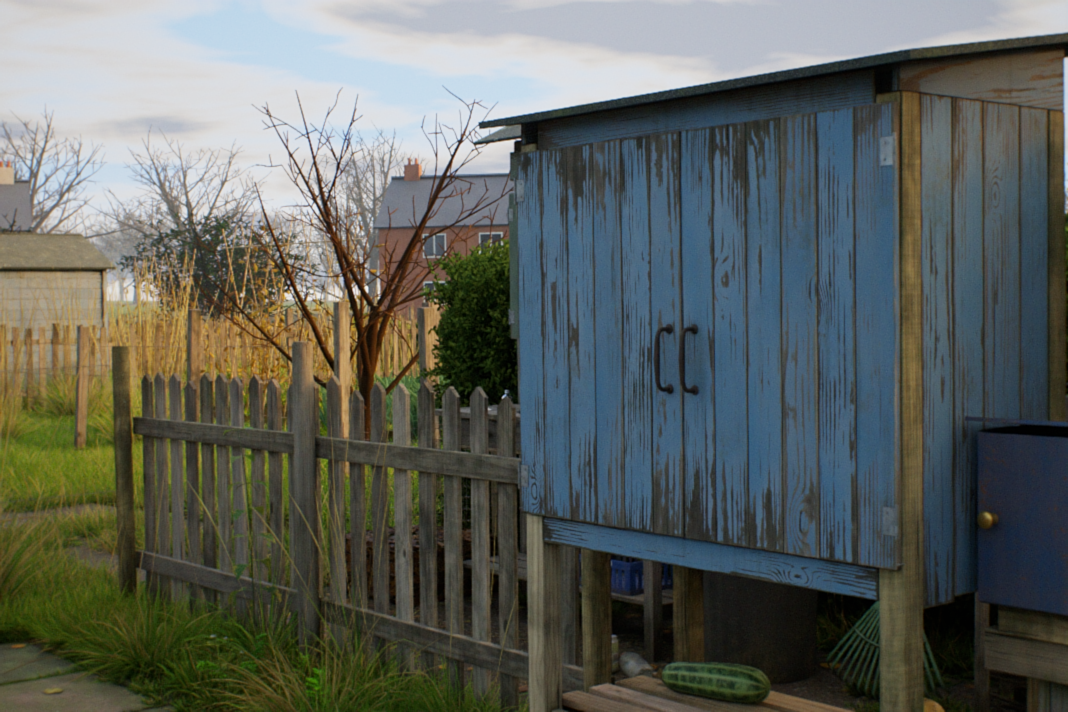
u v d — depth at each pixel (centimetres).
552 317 347.2
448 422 440.6
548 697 357.7
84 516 841.0
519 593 628.8
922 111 276.7
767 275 296.1
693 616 388.7
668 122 318.6
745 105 301.6
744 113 301.9
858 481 280.4
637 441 326.5
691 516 314.5
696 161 310.0
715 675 354.6
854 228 279.3
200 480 1005.0
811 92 288.4
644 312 323.5
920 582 278.3
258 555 531.4
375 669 475.3
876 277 275.7
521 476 357.8
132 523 600.2
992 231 291.6
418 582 619.8
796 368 291.1
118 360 596.6
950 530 284.5
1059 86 305.8
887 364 274.4
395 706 435.5
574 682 396.7
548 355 348.8
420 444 452.1
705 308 309.4
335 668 446.6
